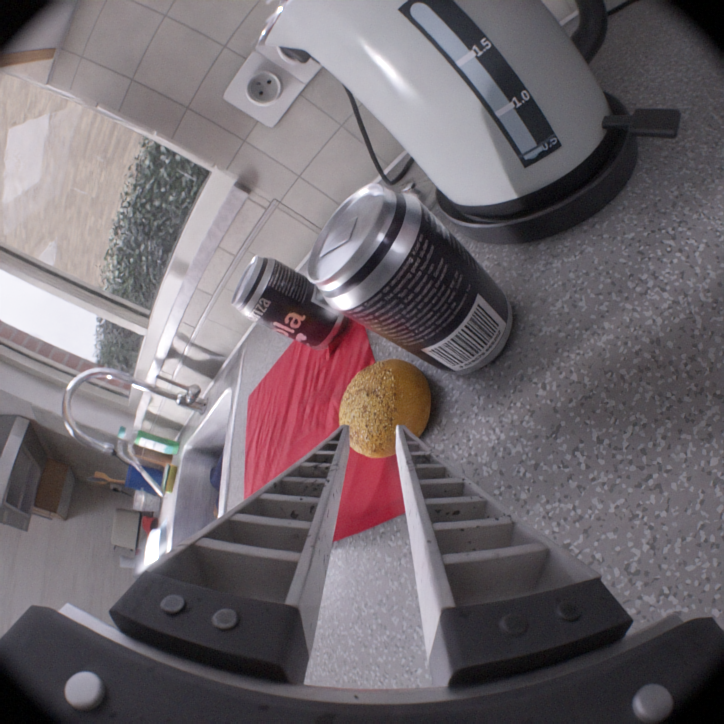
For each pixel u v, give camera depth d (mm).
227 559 54
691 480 73
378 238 108
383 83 124
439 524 66
